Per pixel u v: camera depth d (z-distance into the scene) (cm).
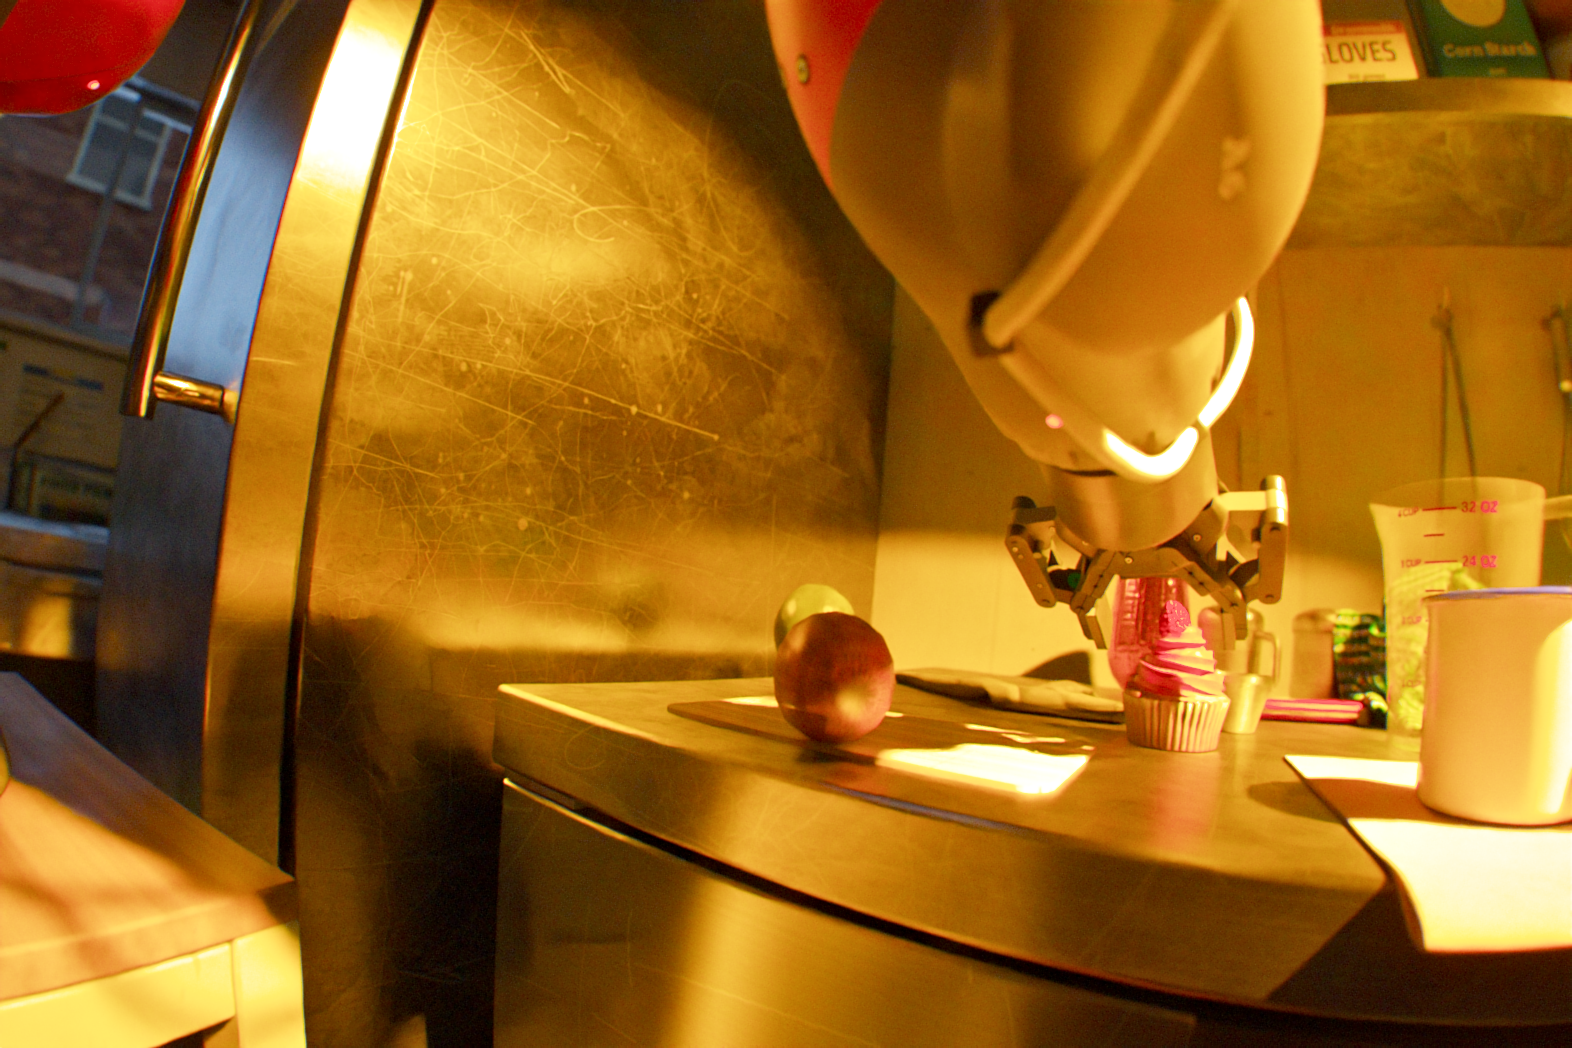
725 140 67.6
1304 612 59.2
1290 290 71.9
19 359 115.5
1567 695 15.4
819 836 25.7
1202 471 26.0
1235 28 10.8
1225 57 11.1
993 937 21.4
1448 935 11.5
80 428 129.5
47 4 17.8
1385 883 14.9
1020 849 21.5
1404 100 44.6
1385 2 64.5
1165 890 18.6
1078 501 27.6
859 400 90.7
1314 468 68.6
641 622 59.8
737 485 70.3
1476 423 57.4
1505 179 46.2
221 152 57.1
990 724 43.9
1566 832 14.3
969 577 91.8
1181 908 18.2
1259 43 11.1
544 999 34.0
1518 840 14.9
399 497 41.9
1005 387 23.2
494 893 47.0
